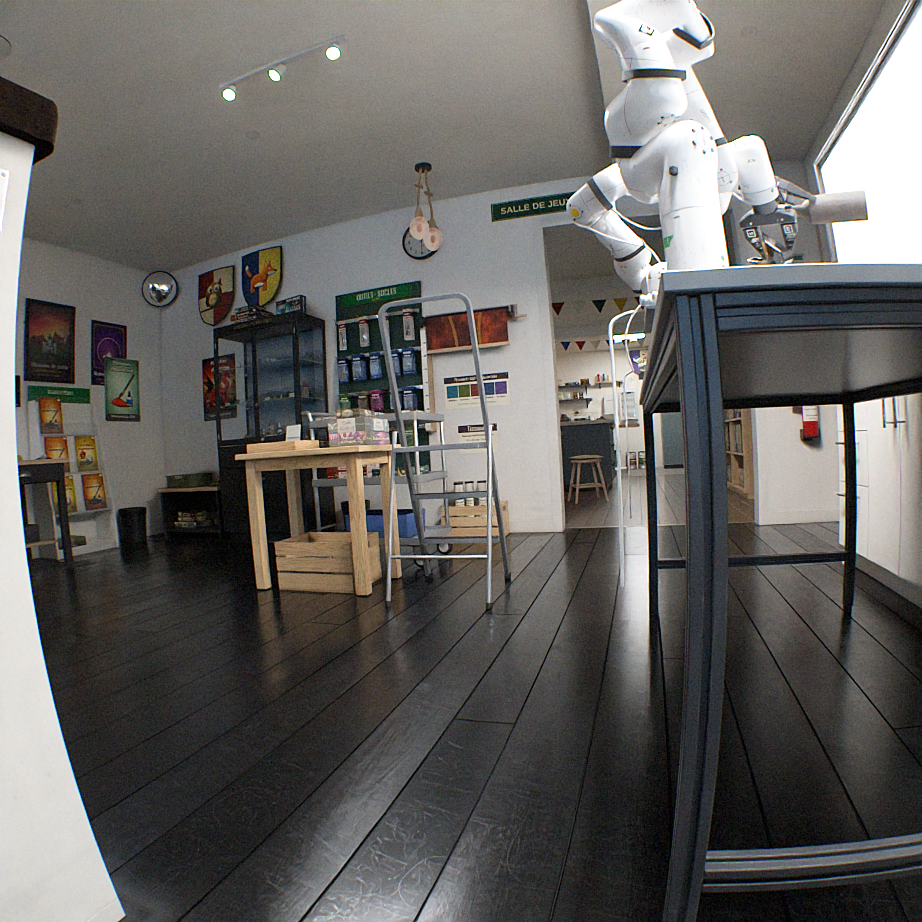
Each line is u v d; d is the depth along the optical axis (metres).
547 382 3.928
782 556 1.719
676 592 2.168
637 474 9.671
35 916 0.436
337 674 1.549
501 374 4.026
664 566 1.840
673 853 0.448
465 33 2.161
